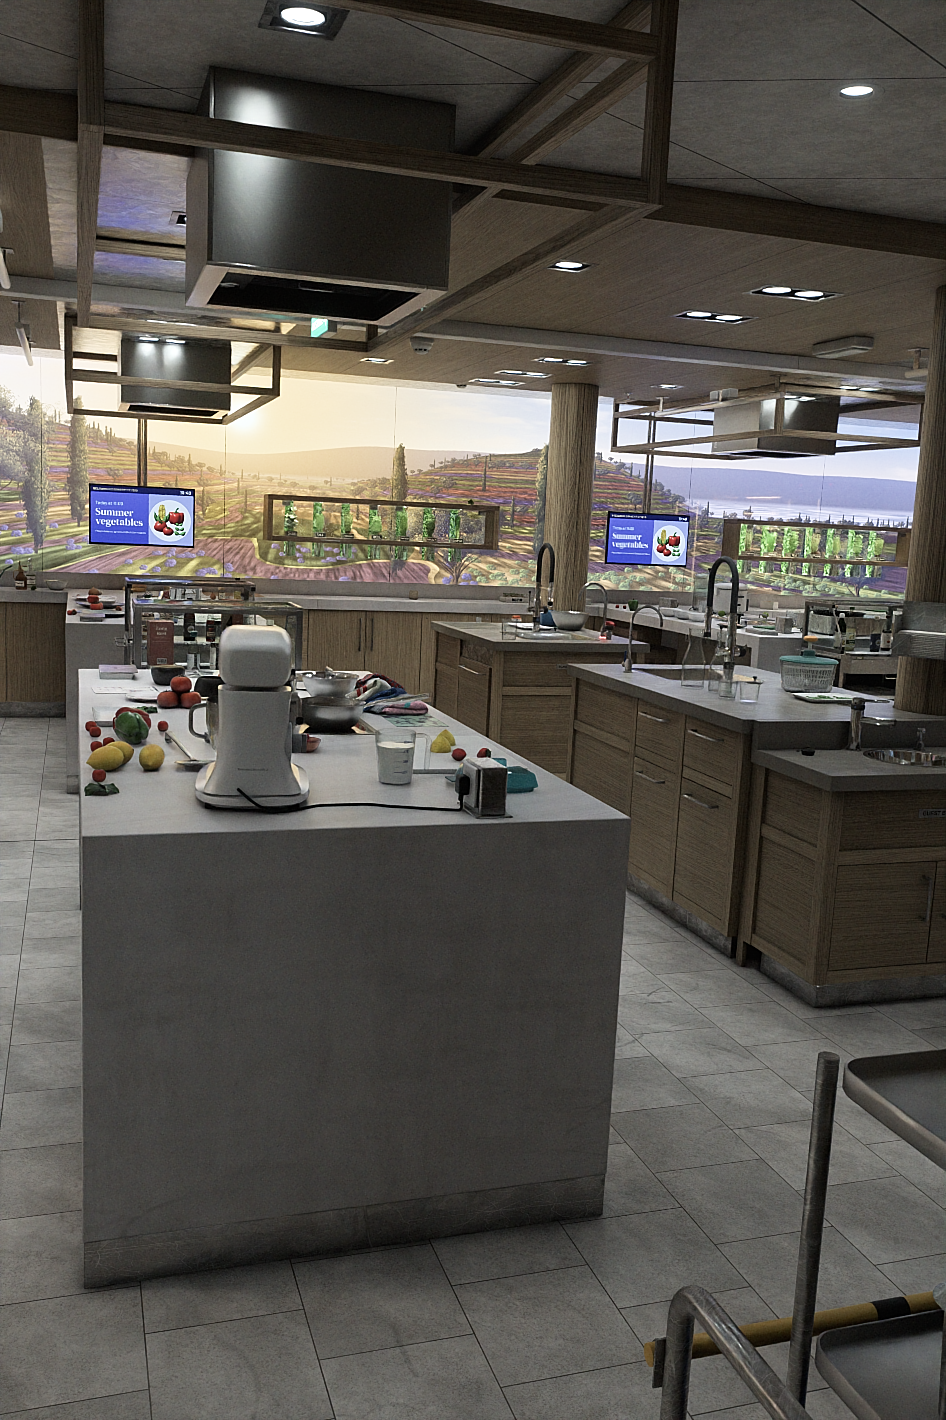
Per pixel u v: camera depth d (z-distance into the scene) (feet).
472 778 8.286
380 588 31.989
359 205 9.996
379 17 8.435
